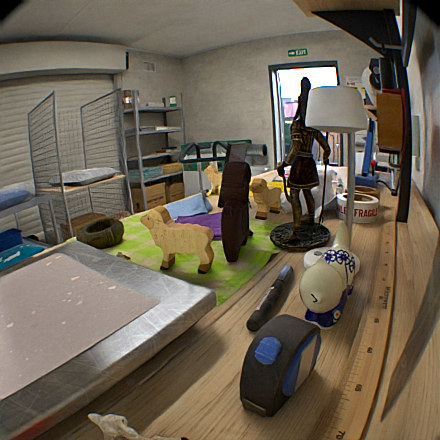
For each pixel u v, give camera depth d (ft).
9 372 0.494
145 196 11.403
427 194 1.455
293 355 0.529
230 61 11.646
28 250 4.688
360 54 8.151
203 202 2.405
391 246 1.384
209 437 0.519
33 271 1.088
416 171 2.108
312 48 9.229
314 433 0.491
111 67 8.943
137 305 0.837
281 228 1.738
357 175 3.092
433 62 0.849
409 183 1.697
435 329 0.488
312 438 0.462
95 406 0.592
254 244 1.628
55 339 0.656
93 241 1.645
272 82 10.920
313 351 0.595
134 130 10.839
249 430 0.532
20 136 7.346
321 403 0.577
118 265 1.132
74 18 5.857
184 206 2.450
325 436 0.458
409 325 0.782
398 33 1.272
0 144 6.749
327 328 0.858
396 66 1.419
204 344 0.858
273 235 1.639
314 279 0.875
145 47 10.665
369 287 1.031
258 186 1.940
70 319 0.755
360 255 1.373
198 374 0.730
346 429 0.460
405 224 1.777
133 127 11.731
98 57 8.307
